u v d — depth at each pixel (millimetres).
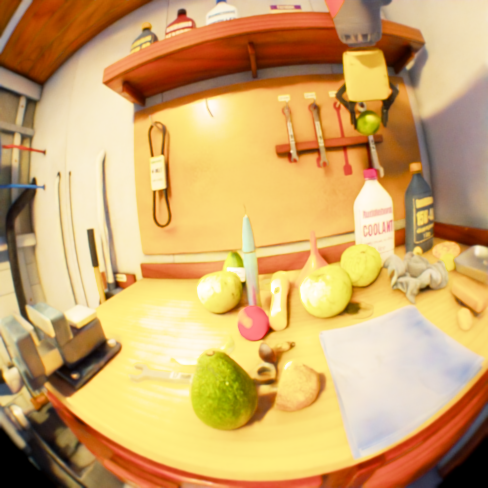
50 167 722
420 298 254
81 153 692
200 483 80
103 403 125
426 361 124
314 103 557
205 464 82
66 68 735
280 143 595
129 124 664
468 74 265
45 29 446
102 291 541
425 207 419
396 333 201
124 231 658
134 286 551
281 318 305
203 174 615
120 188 662
